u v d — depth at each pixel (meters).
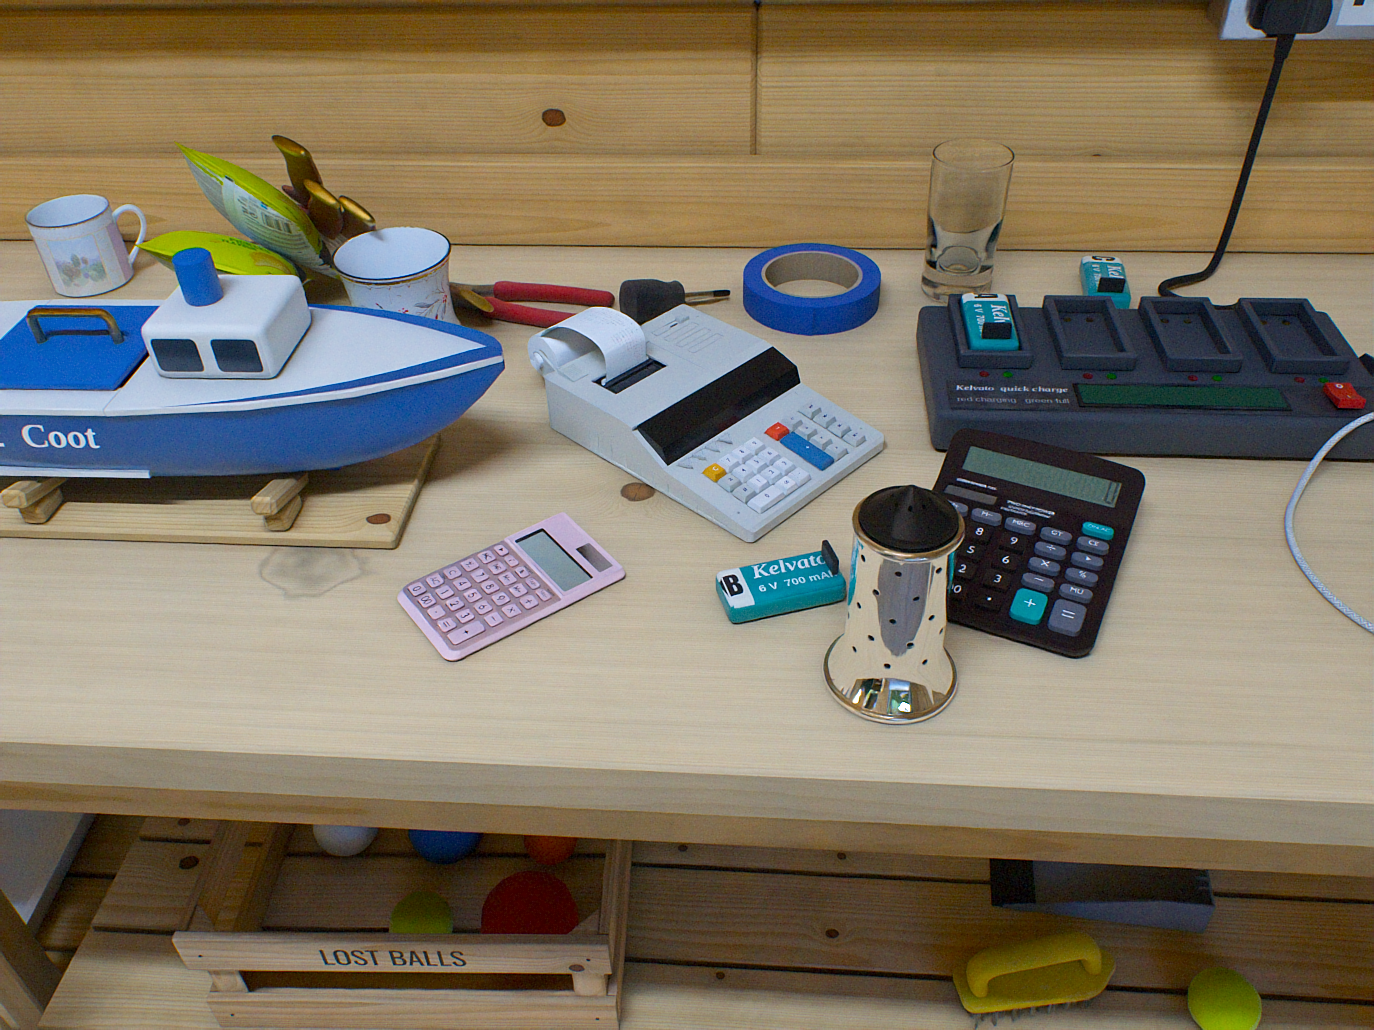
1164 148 0.967
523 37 0.950
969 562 0.678
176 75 0.993
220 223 1.055
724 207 1.007
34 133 1.037
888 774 0.577
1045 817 0.585
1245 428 0.750
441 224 1.039
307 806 0.705
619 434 0.759
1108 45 0.919
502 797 0.609
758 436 0.773
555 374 0.796
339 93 0.992
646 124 0.988
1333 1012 1.131
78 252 0.968
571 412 0.789
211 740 0.605
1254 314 0.825
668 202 1.009
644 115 0.984
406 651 0.652
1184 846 0.663
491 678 0.634
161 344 0.666
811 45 0.937
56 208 0.999
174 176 1.029
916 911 1.228
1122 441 0.763
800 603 0.662
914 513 0.543
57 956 1.357
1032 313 0.859
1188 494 0.743
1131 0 0.900
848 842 0.685
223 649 0.657
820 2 0.918
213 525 0.729
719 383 0.786
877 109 0.965
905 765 0.580
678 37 0.941
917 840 0.679
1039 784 0.571
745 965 1.192
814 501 0.748
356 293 0.800
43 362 0.693
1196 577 0.682
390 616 0.675
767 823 0.680
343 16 0.951
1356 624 0.648
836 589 0.664
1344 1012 1.130
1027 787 0.571
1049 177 0.968
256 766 0.609
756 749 0.591
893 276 0.984
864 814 0.595
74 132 1.033
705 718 0.608
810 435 0.774
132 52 0.983
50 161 1.030
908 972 1.177
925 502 0.545
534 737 0.601
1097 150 0.973
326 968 1.072
